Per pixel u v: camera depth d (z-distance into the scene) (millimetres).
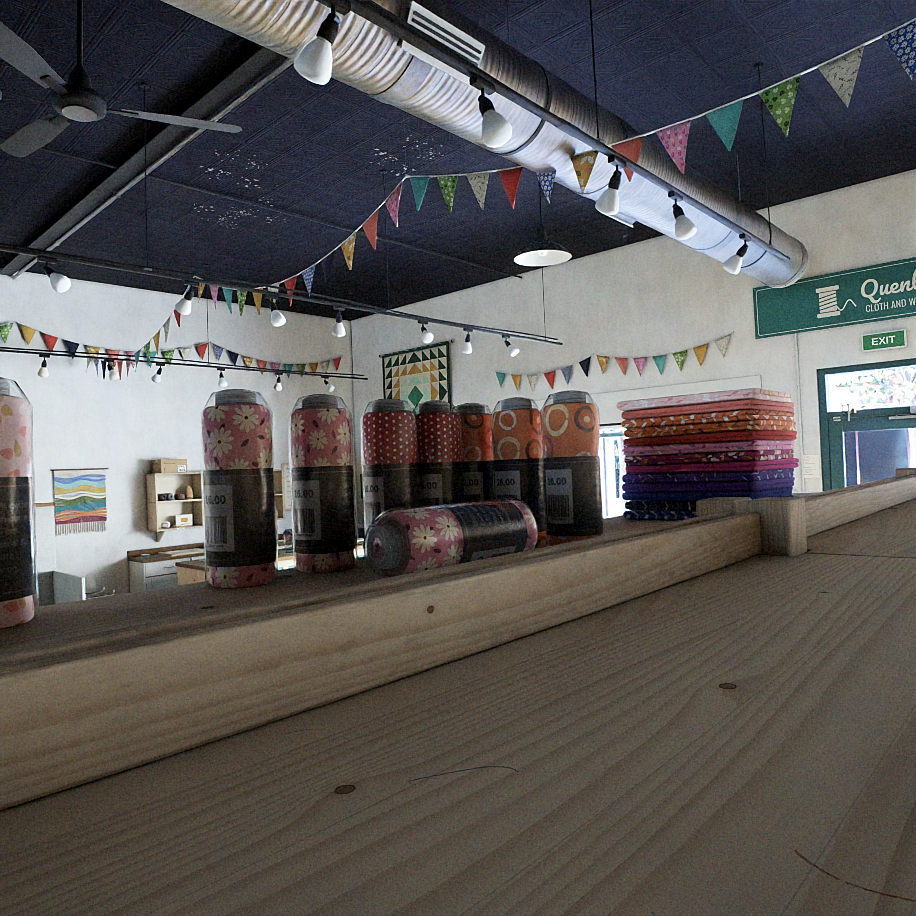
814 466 6281
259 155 5042
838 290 6097
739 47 3895
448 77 2661
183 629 230
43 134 3160
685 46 3876
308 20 2228
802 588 417
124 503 8225
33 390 7542
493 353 8885
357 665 255
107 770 189
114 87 4037
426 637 282
